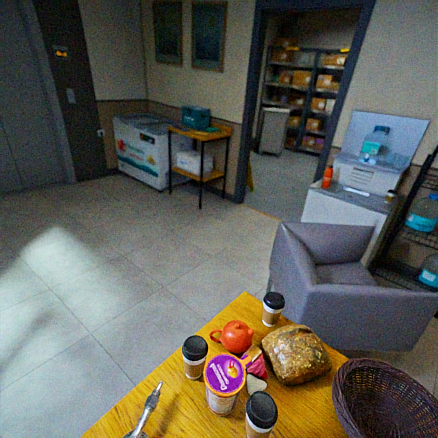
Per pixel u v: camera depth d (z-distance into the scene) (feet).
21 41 10.271
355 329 5.064
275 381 2.483
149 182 12.712
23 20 10.084
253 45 9.597
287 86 19.541
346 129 8.624
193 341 2.345
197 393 2.341
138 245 9.188
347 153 8.717
